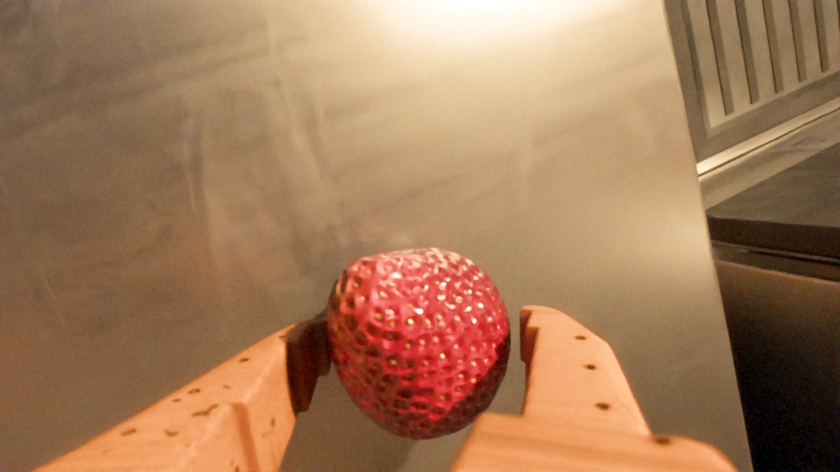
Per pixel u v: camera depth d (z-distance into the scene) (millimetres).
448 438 121
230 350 100
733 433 156
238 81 93
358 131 101
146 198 91
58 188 86
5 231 84
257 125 95
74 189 87
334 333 69
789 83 333
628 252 130
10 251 85
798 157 304
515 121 113
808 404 218
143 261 92
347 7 97
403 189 107
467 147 110
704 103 311
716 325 145
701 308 142
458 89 107
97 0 83
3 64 80
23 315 87
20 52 81
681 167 131
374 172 104
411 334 66
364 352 66
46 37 82
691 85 306
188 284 95
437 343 70
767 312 219
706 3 299
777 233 199
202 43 90
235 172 95
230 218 96
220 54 91
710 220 229
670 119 127
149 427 55
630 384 138
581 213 123
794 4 323
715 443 153
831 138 315
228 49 91
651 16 121
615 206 126
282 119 96
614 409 51
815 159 250
